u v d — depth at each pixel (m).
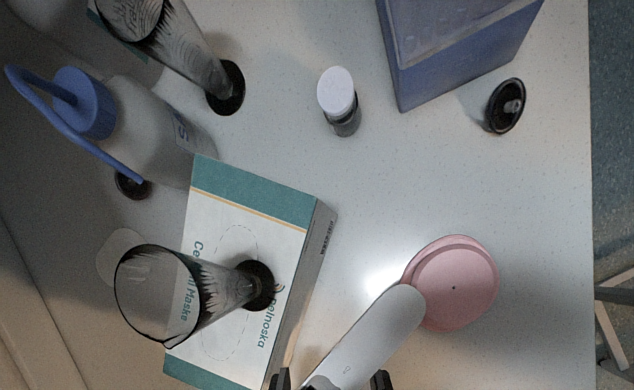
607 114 0.888
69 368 0.439
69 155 0.351
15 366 0.396
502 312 0.309
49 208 0.378
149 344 0.411
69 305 0.418
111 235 0.370
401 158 0.285
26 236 0.397
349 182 0.300
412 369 0.347
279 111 0.294
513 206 0.279
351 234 0.315
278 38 0.276
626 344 1.062
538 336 0.309
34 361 0.401
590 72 0.868
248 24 0.277
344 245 0.320
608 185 0.938
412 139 0.279
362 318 0.241
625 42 0.835
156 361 0.417
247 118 0.301
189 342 0.299
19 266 0.403
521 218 0.280
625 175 0.922
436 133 0.274
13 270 0.396
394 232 0.306
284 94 0.288
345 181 0.301
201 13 0.282
